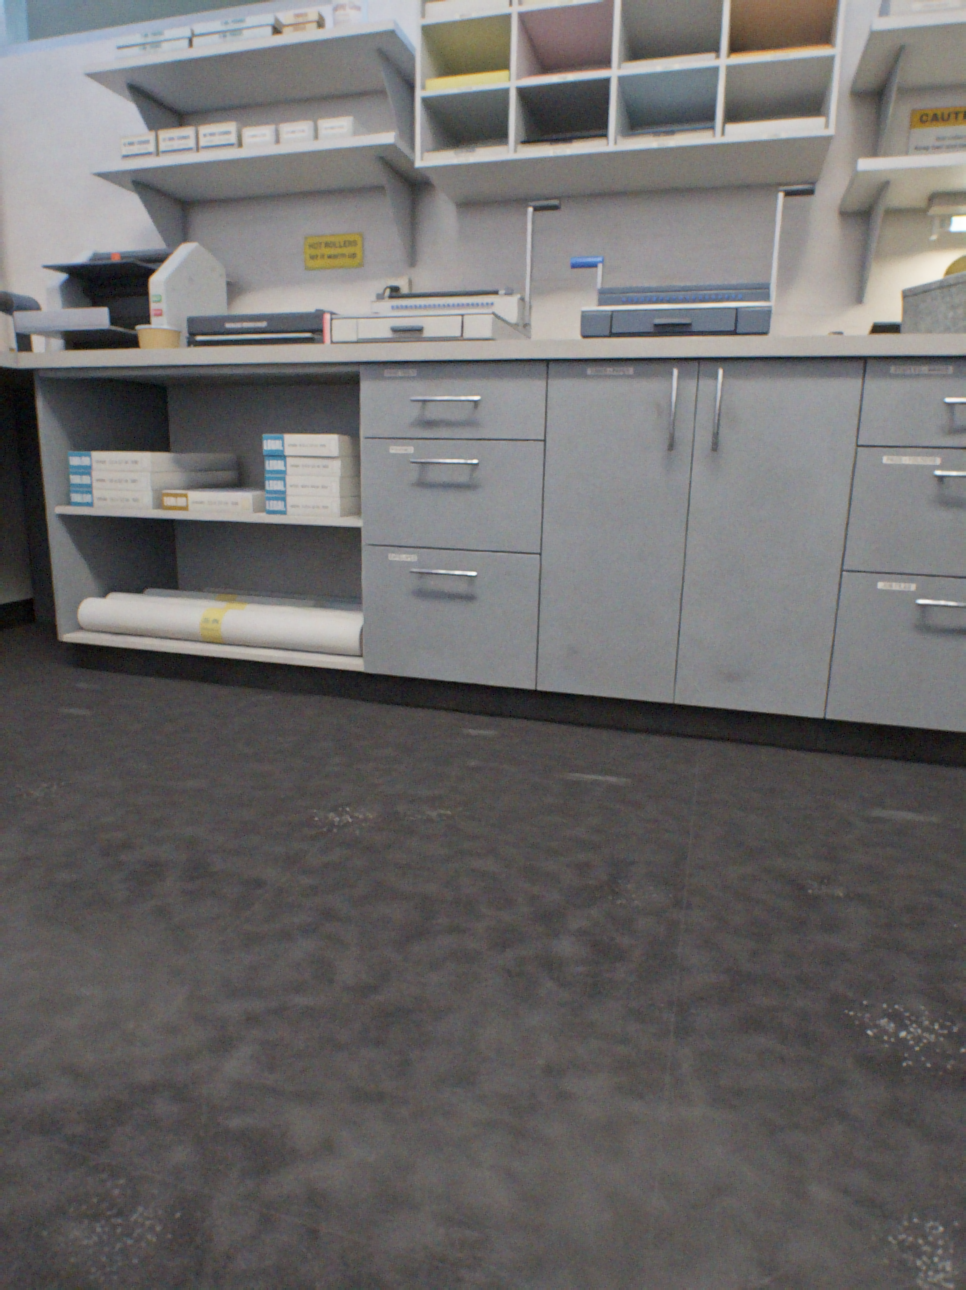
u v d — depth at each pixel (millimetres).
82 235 2741
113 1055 894
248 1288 644
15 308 2301
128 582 2655
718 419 1705
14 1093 836
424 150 2086
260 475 2722
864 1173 762
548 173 2096
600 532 1867
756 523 1767
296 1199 725
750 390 1714
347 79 2285
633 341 1730
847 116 2051
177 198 2550
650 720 2008
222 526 2805
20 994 990
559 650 1954
